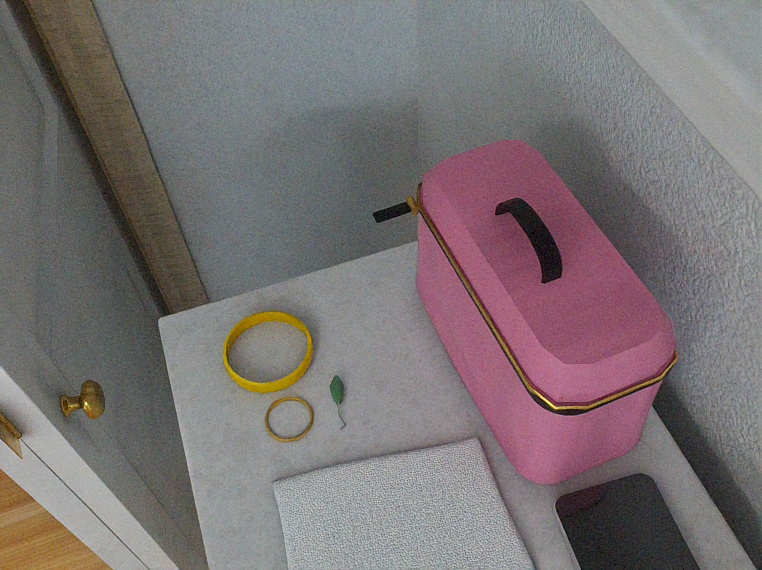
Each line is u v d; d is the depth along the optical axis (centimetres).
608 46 53.8
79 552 153.3
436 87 93.8
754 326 47.2
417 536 50.0
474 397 54.2
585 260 45.9
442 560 49.0
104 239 92.4
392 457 53.2
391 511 51.1
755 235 44.6
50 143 80.0
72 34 78.8
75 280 76.8
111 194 101.4
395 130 106.1
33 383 59.6
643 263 58.0
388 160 110.2
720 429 54.5
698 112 17.4
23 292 62.9
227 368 57.5
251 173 103.2
